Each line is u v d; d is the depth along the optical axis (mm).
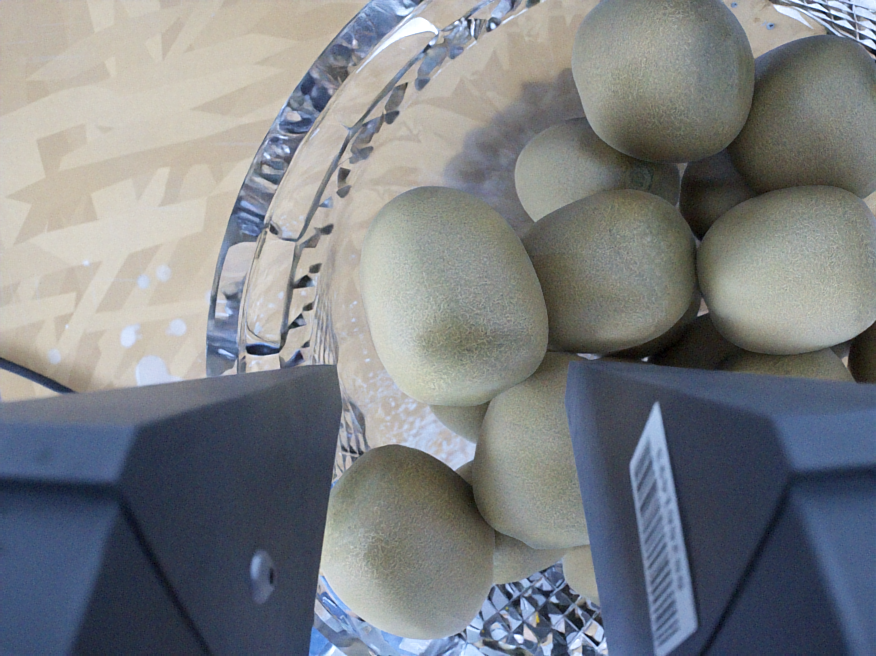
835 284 153
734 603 54
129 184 325
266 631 78
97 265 339
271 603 81
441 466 181
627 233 164
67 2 291
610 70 168
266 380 94
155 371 361
